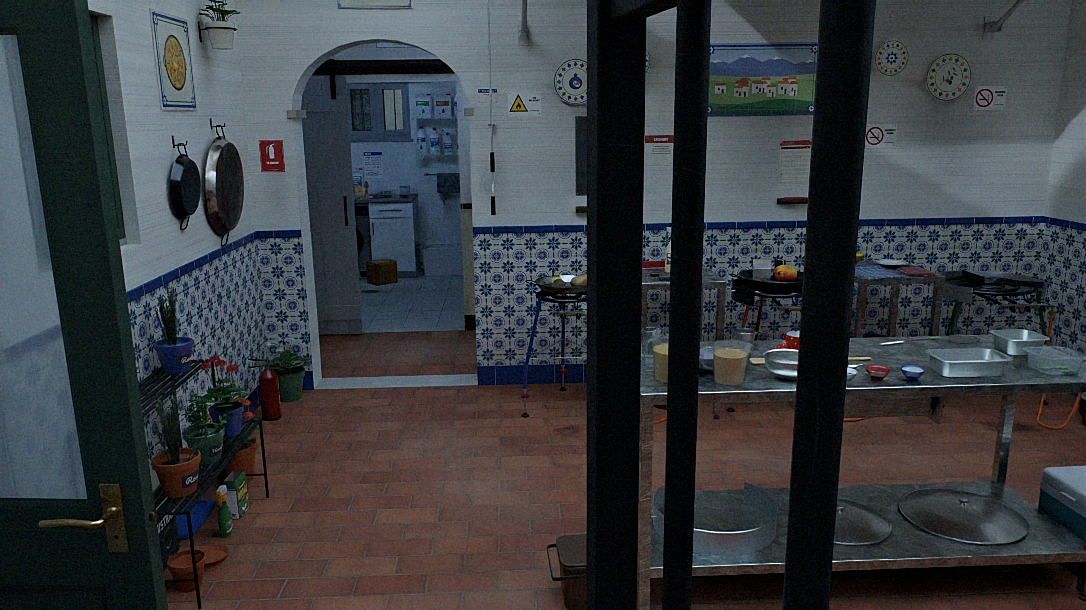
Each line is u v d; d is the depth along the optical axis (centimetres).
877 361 304.6
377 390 541.5
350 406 512.2
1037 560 295.3
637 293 37.4
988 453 429.6
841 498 336.3
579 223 527.9
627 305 37.4
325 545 346.0
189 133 413.0
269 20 491.0
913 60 513.8
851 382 281.4
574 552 299.6
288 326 533.7
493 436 461.2
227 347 459.0
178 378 347.0
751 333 316.4
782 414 488.9
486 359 545.1
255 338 510.7
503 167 517.5
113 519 161.5
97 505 161.6
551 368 548.5
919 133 524.6
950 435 454.0
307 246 535.9
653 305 541.8
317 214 655.2
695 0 26.1
